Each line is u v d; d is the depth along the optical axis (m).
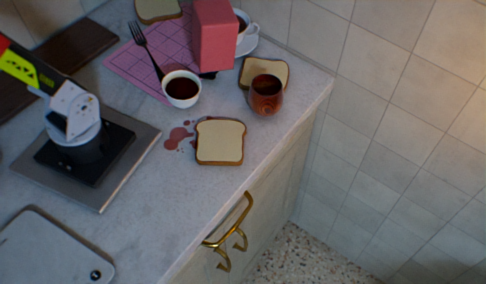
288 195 1.428
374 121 1.043
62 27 0.995
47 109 0.722
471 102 0.838
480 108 0.836
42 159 0.783
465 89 0.825
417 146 1.017
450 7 0.725
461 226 1.138
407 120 0.975
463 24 0.733
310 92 0.962
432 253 1.319
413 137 1.003
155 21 1.031
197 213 0.782
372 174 1.206
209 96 0.930
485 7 0.691
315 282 1.658
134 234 0.750
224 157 0.834
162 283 0.731
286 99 0.945
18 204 0.761
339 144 1.196
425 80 0.865
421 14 0.766
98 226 0.752
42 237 0.715
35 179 0.777
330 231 1.634
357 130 1.105
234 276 1.372
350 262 1.714
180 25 1.036
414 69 0.861
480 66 0.771
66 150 0.745
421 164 1.055
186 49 0.995
